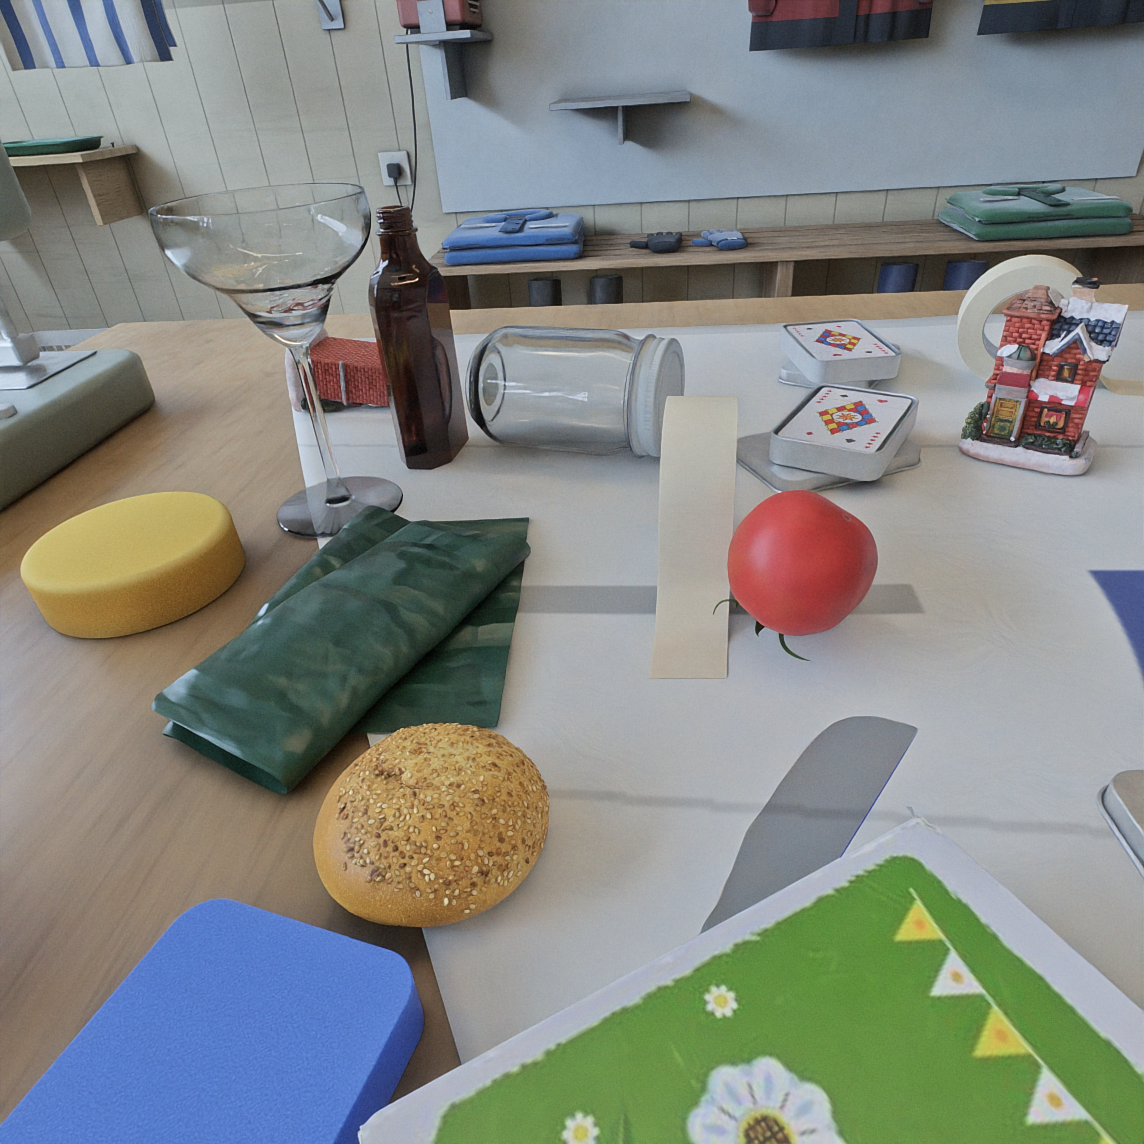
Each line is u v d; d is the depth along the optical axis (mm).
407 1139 155
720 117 2035
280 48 2042
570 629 356
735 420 338
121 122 2176
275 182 2229
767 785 274
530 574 396
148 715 325
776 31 1830
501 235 1946
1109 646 324
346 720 297
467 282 2309
